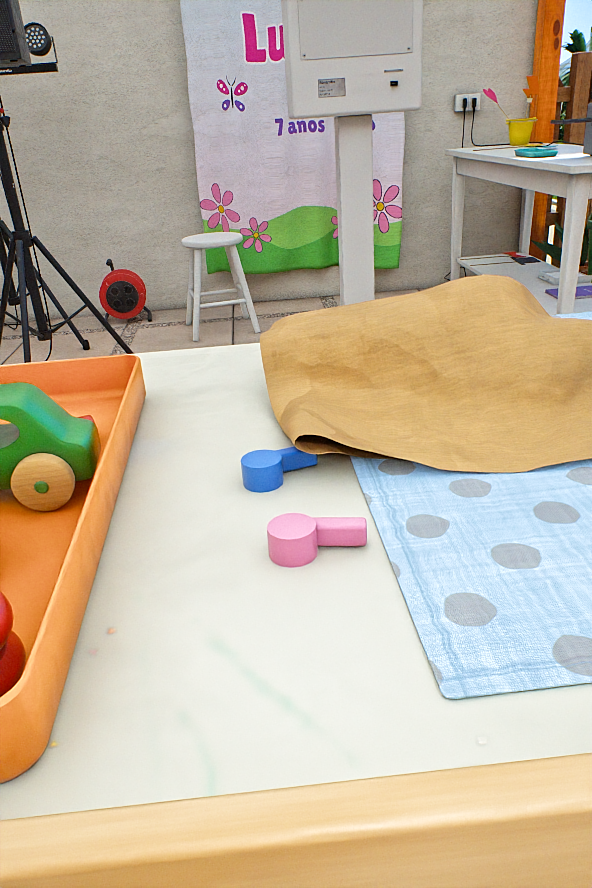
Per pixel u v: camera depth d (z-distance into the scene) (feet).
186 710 0.811
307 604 0.973
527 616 0.913
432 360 1.520
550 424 1.406
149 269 12.354
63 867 0.398
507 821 0.410
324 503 1.224
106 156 11.491
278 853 0.406
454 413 1.472
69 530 1.179
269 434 1.509
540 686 0.802
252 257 12.040
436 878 0.429
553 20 10.769
